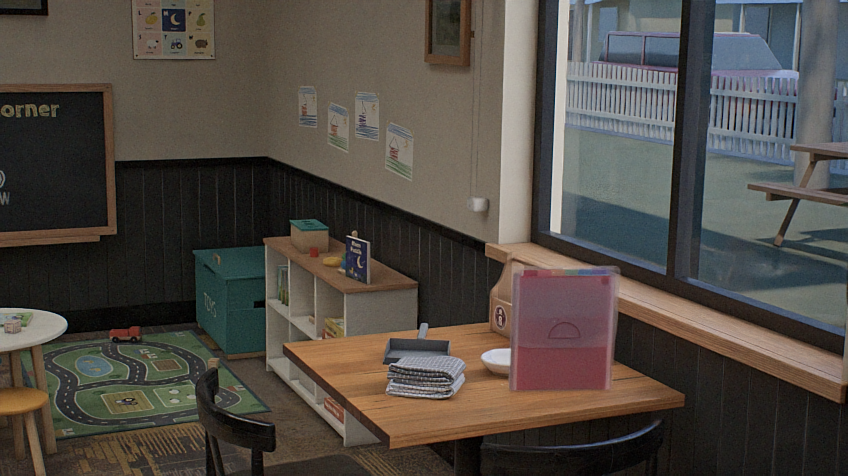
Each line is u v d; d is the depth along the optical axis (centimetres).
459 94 412.8
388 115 474.5
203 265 600.1
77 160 591.4
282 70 602.2
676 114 319.2
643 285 335.7
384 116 478.5
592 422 344.5
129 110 600.5
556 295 286.6
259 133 631.0
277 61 609.2
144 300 621.5
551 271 323.6
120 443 454.0
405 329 455.0
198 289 615.1
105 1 586.1
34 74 578.5
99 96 590.2
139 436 461.8
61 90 581.1
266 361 548.8
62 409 490.4
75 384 523.5
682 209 321.7
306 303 512.2
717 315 302.7
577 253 371.1
